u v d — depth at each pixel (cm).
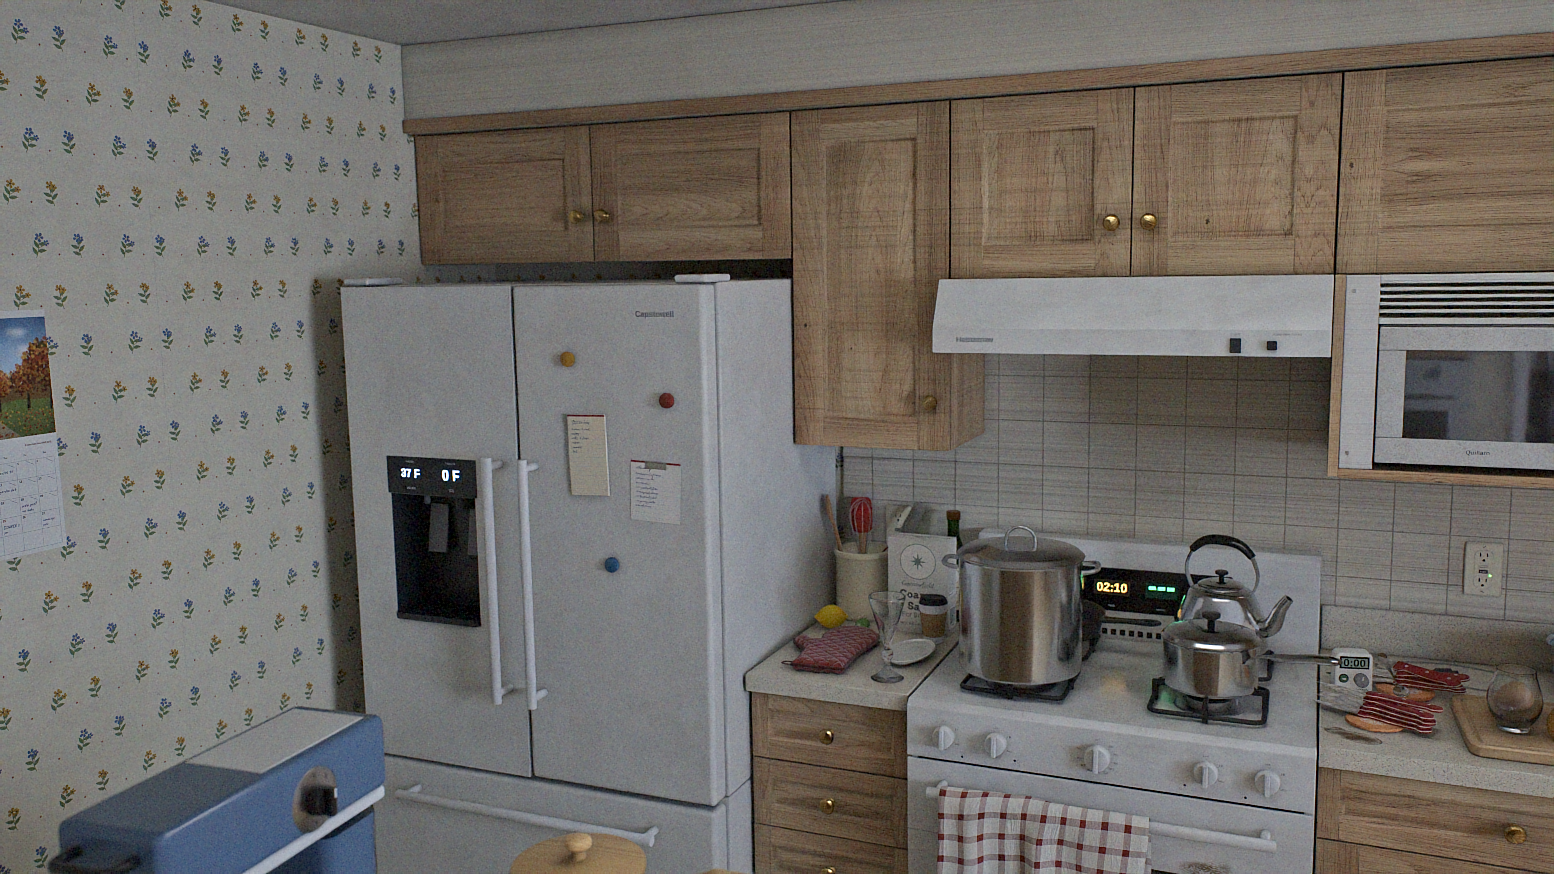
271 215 283.8
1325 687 258.8
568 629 272.3
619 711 269.7
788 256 289.4
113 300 247.8
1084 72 254.8
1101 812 236.8
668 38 291.3
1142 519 297.0
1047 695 252.1
